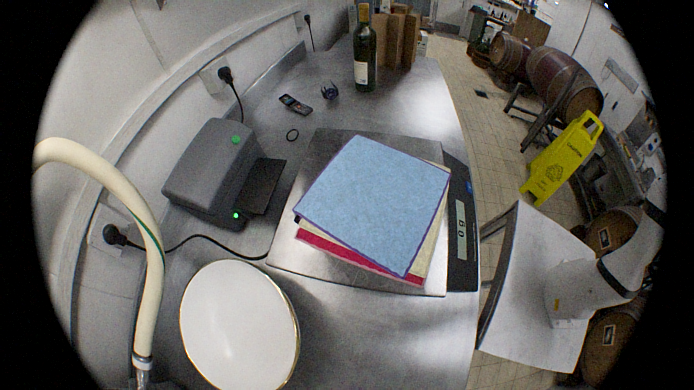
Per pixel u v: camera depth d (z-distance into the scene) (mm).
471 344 235
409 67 699
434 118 525
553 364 152
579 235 823
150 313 161
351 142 359
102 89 124
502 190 1356
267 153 493
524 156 1531
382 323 279
